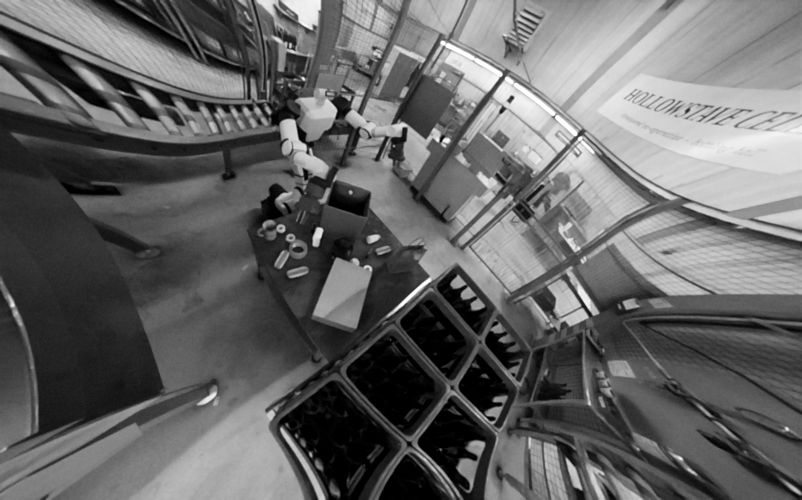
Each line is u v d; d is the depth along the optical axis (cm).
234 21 206.5
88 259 51.7
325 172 85.5
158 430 84.8
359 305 109.8
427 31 551.0
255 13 170.5
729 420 111.1
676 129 342.3
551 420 147.9
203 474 83.2
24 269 39.2
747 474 102.6
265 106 224.0
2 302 34.4
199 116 221.1
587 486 109.2
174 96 160.7
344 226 130.3
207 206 162.8
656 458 110.4
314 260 123.4
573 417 145.4
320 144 305.0
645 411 121.2
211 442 87.3
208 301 124.0
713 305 128.7
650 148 361.6
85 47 208.3
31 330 34.6
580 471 112.9
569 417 147.4
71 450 40.7
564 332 219.3
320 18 117.3
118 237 101.0
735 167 335.5
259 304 145.7
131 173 144.7
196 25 294.6
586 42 363.6
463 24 478.8
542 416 153.2
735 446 102.8
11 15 180.5
